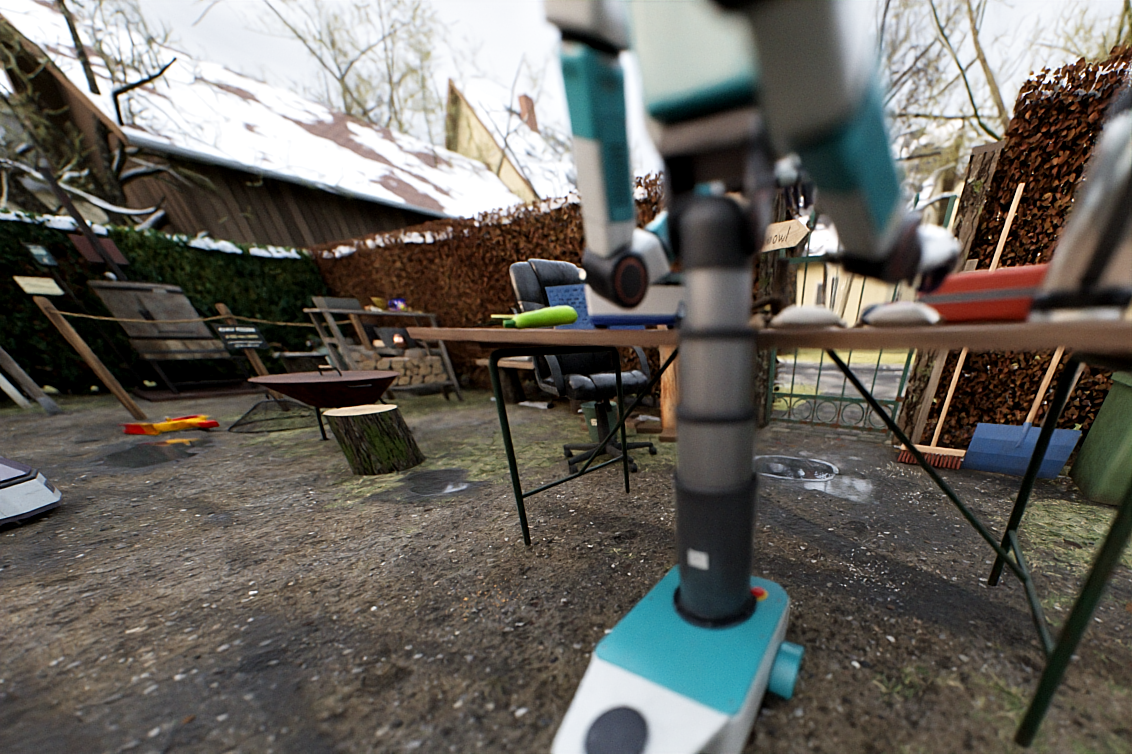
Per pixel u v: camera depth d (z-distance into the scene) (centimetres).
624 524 160.8
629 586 121.8
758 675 65.7
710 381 52.9
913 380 243.2
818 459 239.2
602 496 188.0
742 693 61.0
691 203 46.2
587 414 265.9
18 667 96.6
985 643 99.6
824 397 277.4
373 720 81.5
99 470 222.0
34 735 80.8
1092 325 42.3
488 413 373.2
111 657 98.7
